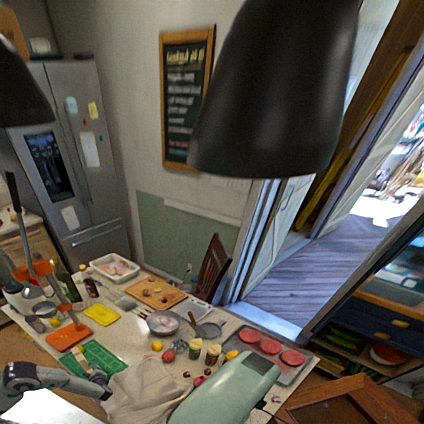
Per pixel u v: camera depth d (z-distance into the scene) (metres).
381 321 1.313
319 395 1.489
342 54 0.220
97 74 1.574
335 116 0.254
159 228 2.395
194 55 1.277
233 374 0.519
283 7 0.201
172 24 1.254
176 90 1.447
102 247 2.509
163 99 1.522
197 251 2.270
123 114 1.794
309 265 3.008
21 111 0.558
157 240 2.544
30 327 1.154
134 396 0.886
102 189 2.102
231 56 0.234
